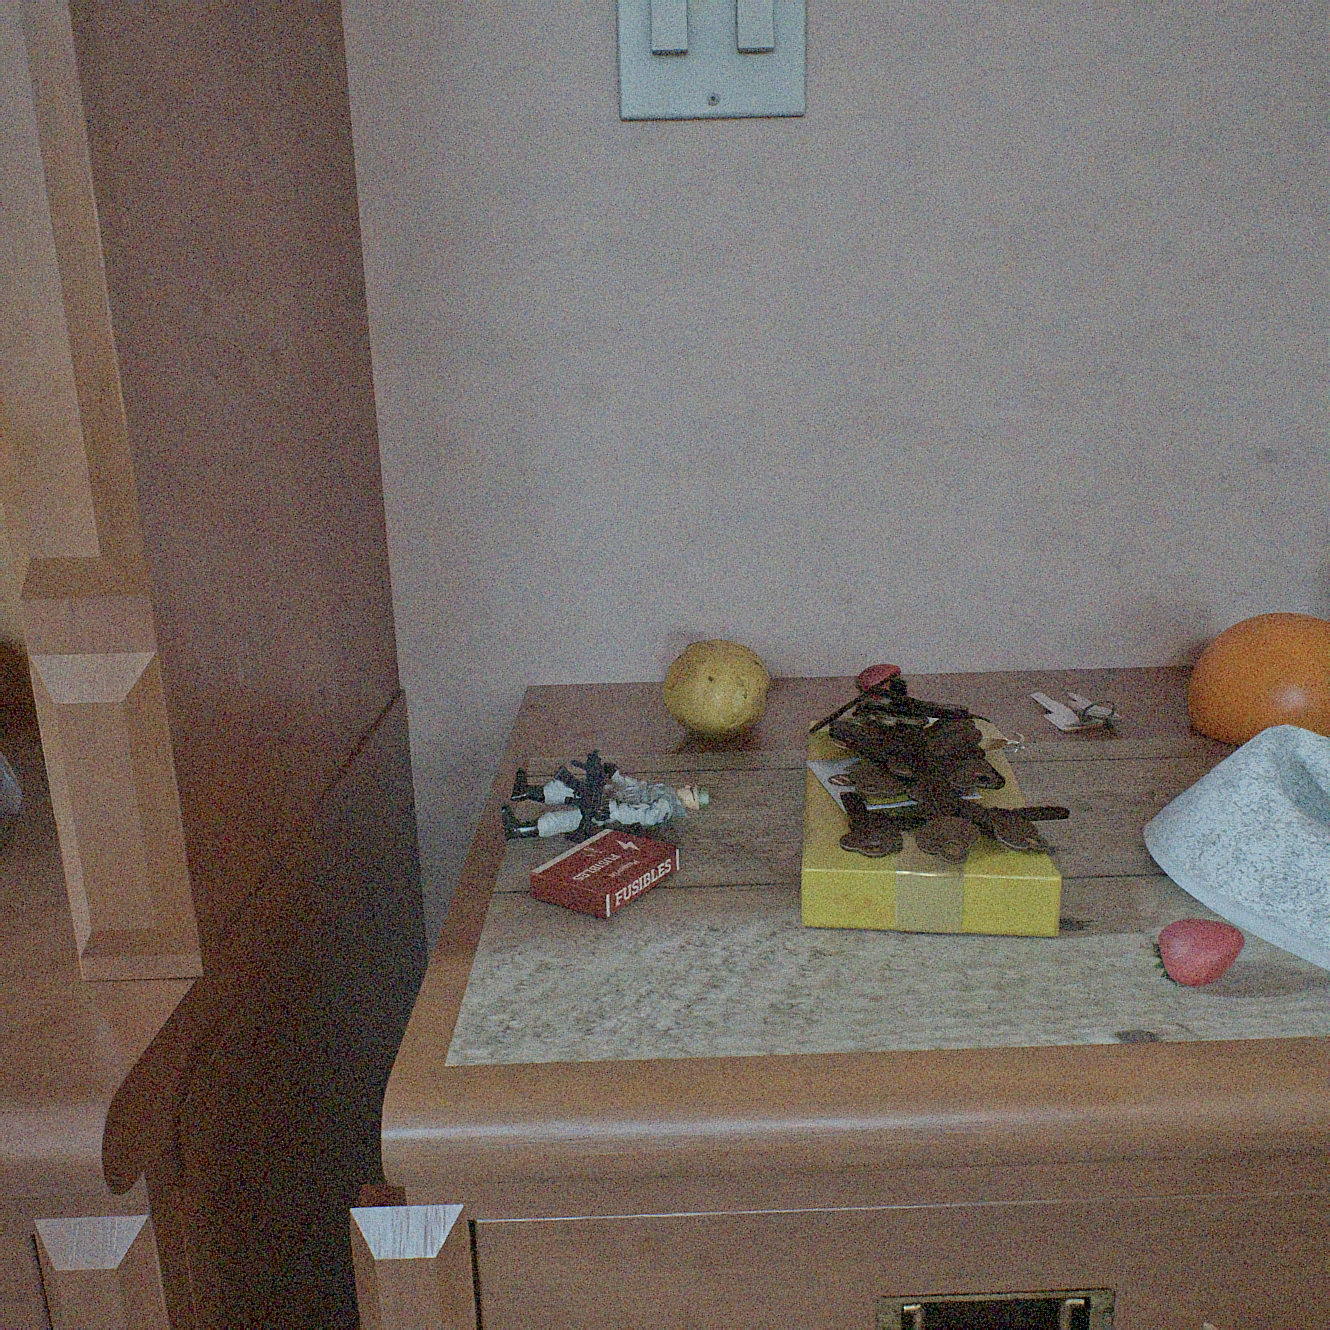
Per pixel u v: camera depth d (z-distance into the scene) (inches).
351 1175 24.98
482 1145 14.01
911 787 19.51
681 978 16.57
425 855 33.15
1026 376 30.14
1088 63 28.31
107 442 14.90
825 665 31.97
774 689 30.90
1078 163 28.87
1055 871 17.28
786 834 21.45
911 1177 15.32
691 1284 15.71
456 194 28.78
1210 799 18.49
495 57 28.03
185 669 17.23
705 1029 15.29
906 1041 14.91
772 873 19.85
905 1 27.89
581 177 28.74
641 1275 15.66
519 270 29.25
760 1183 15.30
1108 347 29.99
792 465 30.60
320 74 25.60
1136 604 31.71
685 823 22.08
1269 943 17.10
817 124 28.54
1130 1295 15.89
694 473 30.60
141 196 16.19
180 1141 16.23
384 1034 28.32
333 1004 23.99
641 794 21.58
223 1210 17.73
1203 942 15.52
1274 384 30.31
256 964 19.49
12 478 14.91
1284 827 17.69
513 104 28.30
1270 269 29.59
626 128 28.48
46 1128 14.04
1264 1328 16.07
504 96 28.25
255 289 20.86
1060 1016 15.38
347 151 27.79
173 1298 15.85
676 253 29.22
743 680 25.37
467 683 31.91
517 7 27.77
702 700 25.23
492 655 31.72
